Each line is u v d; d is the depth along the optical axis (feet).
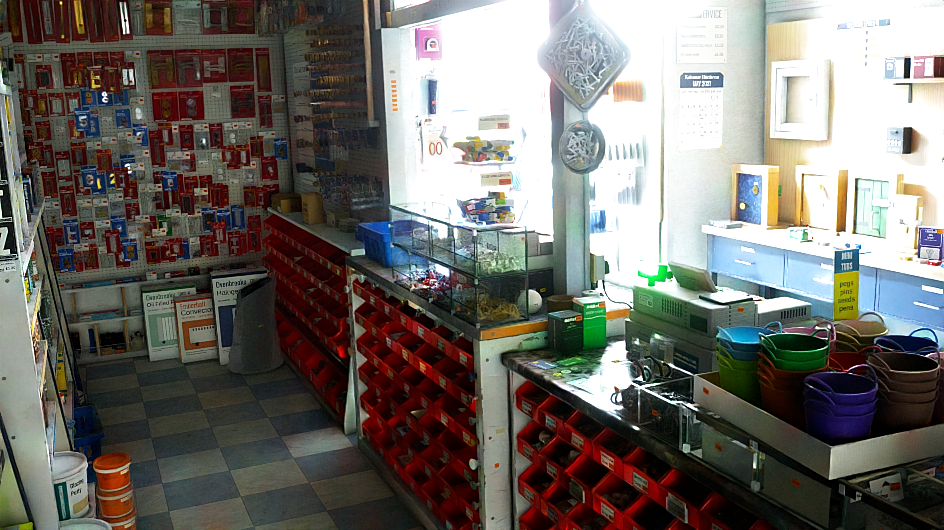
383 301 11.854
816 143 14.908
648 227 16.276
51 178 18.422
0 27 17.287
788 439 5.279
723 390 5.914
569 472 8.212
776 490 5.481
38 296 9.627
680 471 6.331
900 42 13.110
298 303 17.056
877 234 13.598
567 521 8.244
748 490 5.715
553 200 9.637
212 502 12.068
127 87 18.394
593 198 17.215
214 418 15.301
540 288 10.089
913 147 13.127
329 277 15.544
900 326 14.033
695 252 16.230
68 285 18.876
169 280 19.227
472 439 9.207
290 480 12.703
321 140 15.489
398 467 12.055
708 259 15.841
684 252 16.124
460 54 21.485
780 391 5.475
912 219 12.517
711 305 7.693
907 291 11.945
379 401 13.292
